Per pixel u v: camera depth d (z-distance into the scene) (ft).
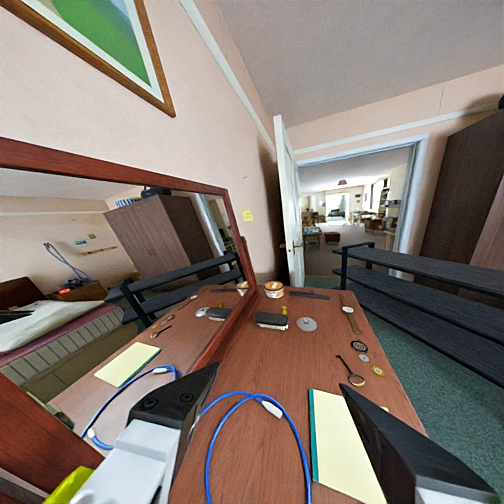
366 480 0.718
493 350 2.631
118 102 0.946
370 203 23.733
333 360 1.304
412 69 3.589
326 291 2.364
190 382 0.303
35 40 0.661
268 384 1.175
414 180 5.034
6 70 0.593
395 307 3.921
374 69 3.477
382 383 1.103
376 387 1.083
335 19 2.460
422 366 3.173
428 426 2.343
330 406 0.996
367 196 25.603
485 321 2.395
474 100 4.072
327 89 3.925
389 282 3.809
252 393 1.127
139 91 1.023
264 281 3.718
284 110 4.569
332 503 0.679
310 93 4.000
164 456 0.189
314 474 0.749
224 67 2.175
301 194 32.755
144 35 1.094
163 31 1.276
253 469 0.792
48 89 0.689
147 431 0.210
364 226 20.595
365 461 0.771
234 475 0.780
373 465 0.237
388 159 11.516
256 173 3.462
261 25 2.434
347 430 0.883
